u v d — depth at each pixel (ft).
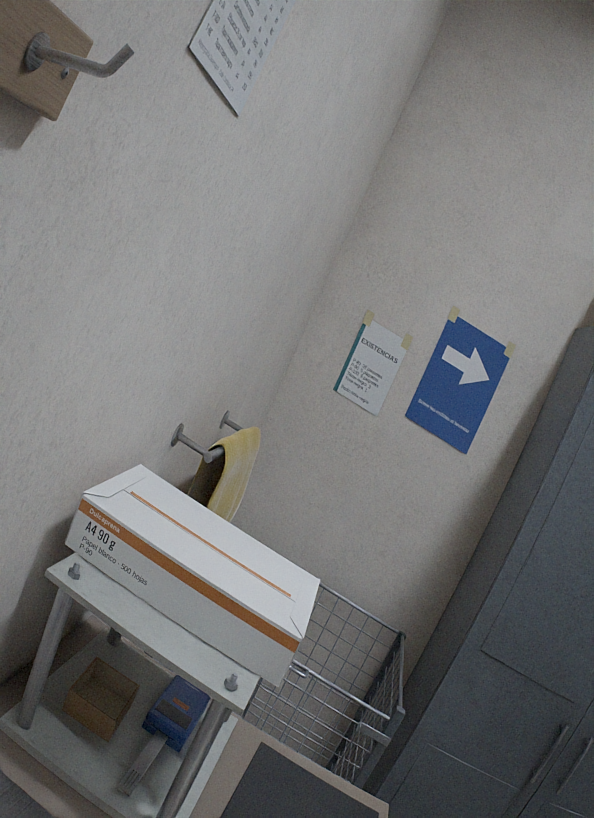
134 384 2.992
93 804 2.465
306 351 6.863
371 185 6.688
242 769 3.263
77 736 2.738
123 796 2.556
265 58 2.670
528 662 5.349
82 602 2.421
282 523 6.977
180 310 3.149
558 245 6.422
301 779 3.417
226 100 2.540
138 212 2.287
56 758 2.526
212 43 2.168
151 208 2.371
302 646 7.002
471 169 6.524
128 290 2.499
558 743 5.198
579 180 6.351
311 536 6.936
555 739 5.340
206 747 2.429
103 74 1.257
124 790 2.535
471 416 6.626
